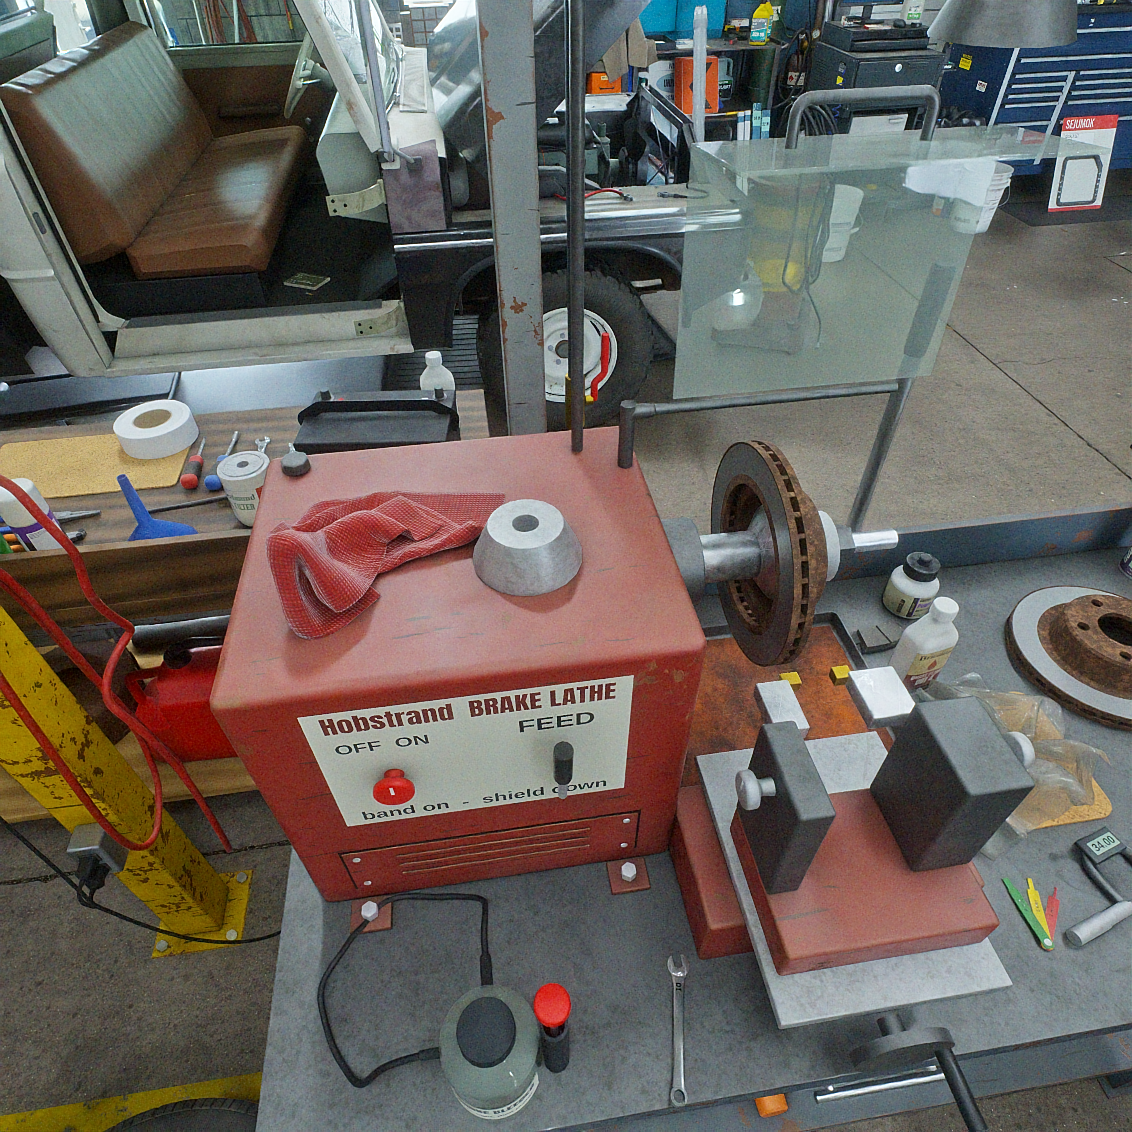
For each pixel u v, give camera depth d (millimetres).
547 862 900
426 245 2462
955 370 3528
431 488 815
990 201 4683
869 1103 1262
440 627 664
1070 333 3785
